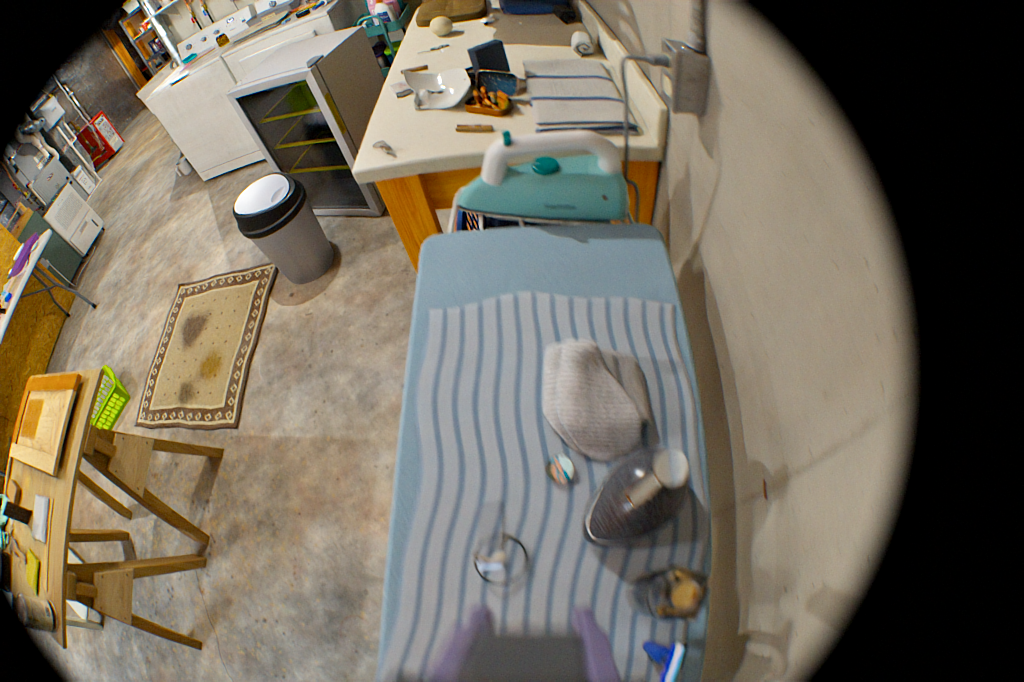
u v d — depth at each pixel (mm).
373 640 1223
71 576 797
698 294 621
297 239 1710
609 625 379
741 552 422
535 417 502
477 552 451
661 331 507
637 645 359
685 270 676
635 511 354
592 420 450
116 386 1862
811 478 280
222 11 1993
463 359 557
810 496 278
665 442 449
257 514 1510
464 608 426
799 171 254
